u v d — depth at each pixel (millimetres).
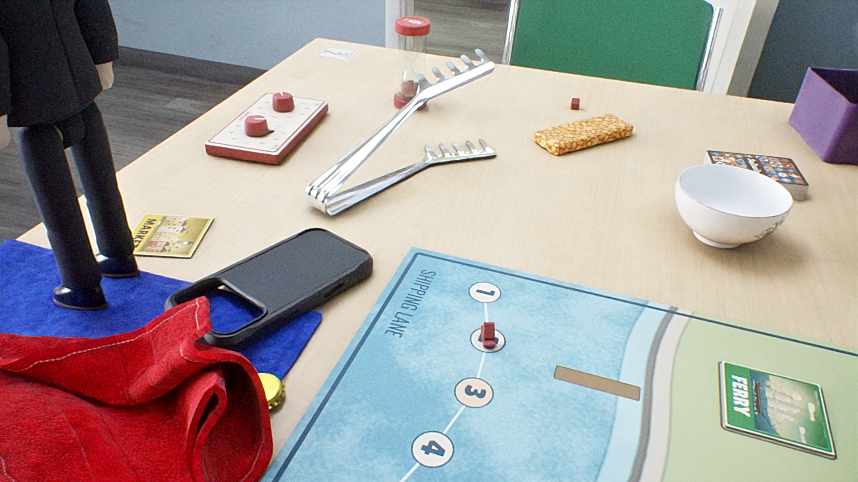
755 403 446
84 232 460
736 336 505
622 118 843
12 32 379
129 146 2333
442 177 695
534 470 397
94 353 418
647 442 418
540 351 481
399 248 584
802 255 604
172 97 2700
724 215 562
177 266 549
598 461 404
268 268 525
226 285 504
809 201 686
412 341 483
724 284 562
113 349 425
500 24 3754
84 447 365
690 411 441
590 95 903
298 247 554
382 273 553
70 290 485
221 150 700
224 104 823
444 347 480
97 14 434
